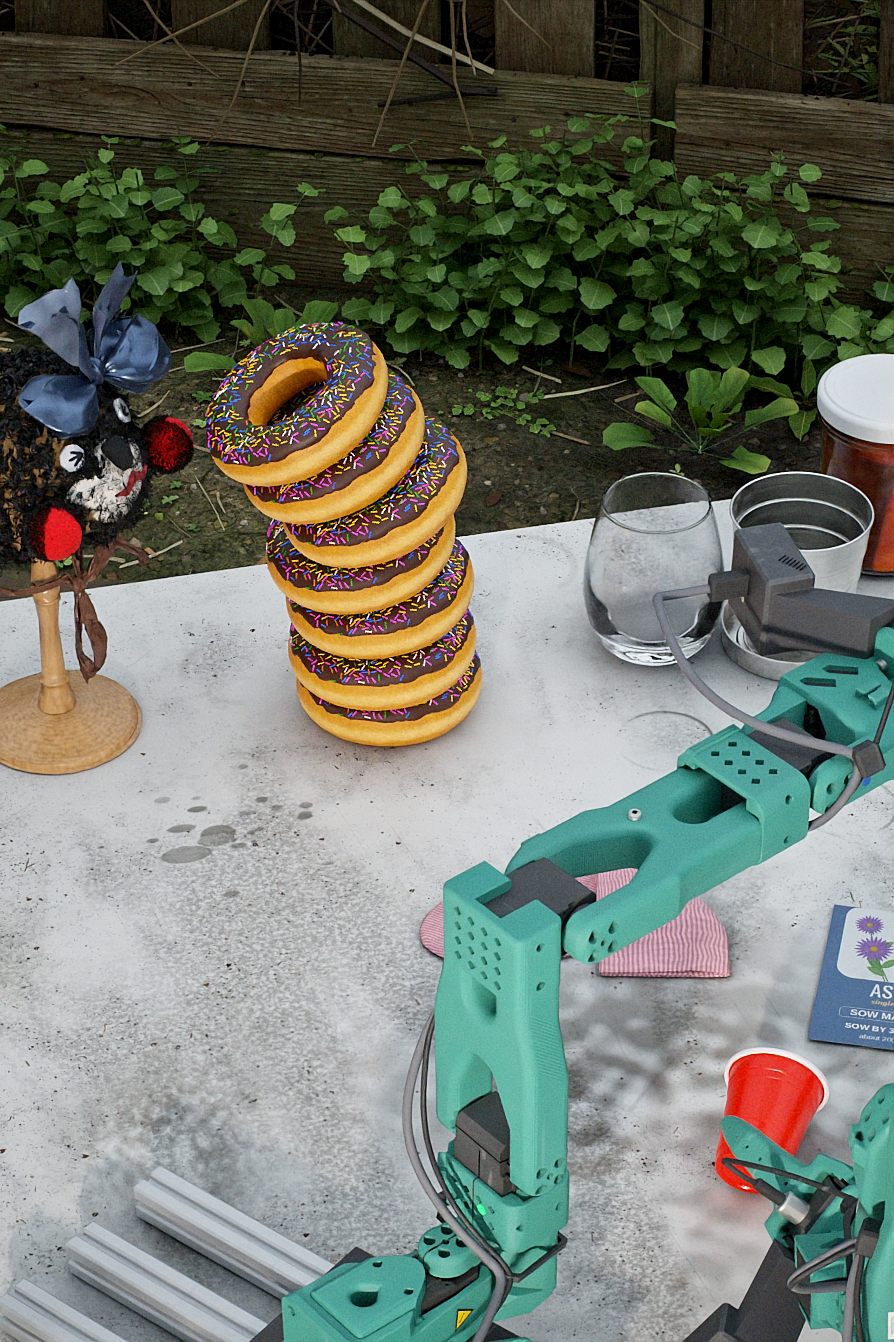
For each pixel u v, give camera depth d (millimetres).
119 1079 1653
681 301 3510
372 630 1806
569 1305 1525
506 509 3400
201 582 2003
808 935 1735
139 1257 1523
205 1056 1666
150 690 1916
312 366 1775
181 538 3371
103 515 1750
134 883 1776
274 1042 1674
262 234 3744
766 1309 1401
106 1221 1572
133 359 1770
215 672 1929
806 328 3571
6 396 1739
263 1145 1614
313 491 1748
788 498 1935
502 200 3604
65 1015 1692
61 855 1796
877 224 3574
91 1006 1697
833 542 1939
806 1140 1611
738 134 3551
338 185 3687
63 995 1704
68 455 1736
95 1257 1523
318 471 1740
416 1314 1400
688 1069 1654
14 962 1725
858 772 1400
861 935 1731
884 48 3479
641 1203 1579
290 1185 1592
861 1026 1673
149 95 3674
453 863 1787
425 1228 1567
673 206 3564
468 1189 1421
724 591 1466
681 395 3576
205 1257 1553
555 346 3658
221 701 1907
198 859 1792
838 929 1735
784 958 1721
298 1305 1395
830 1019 1678
